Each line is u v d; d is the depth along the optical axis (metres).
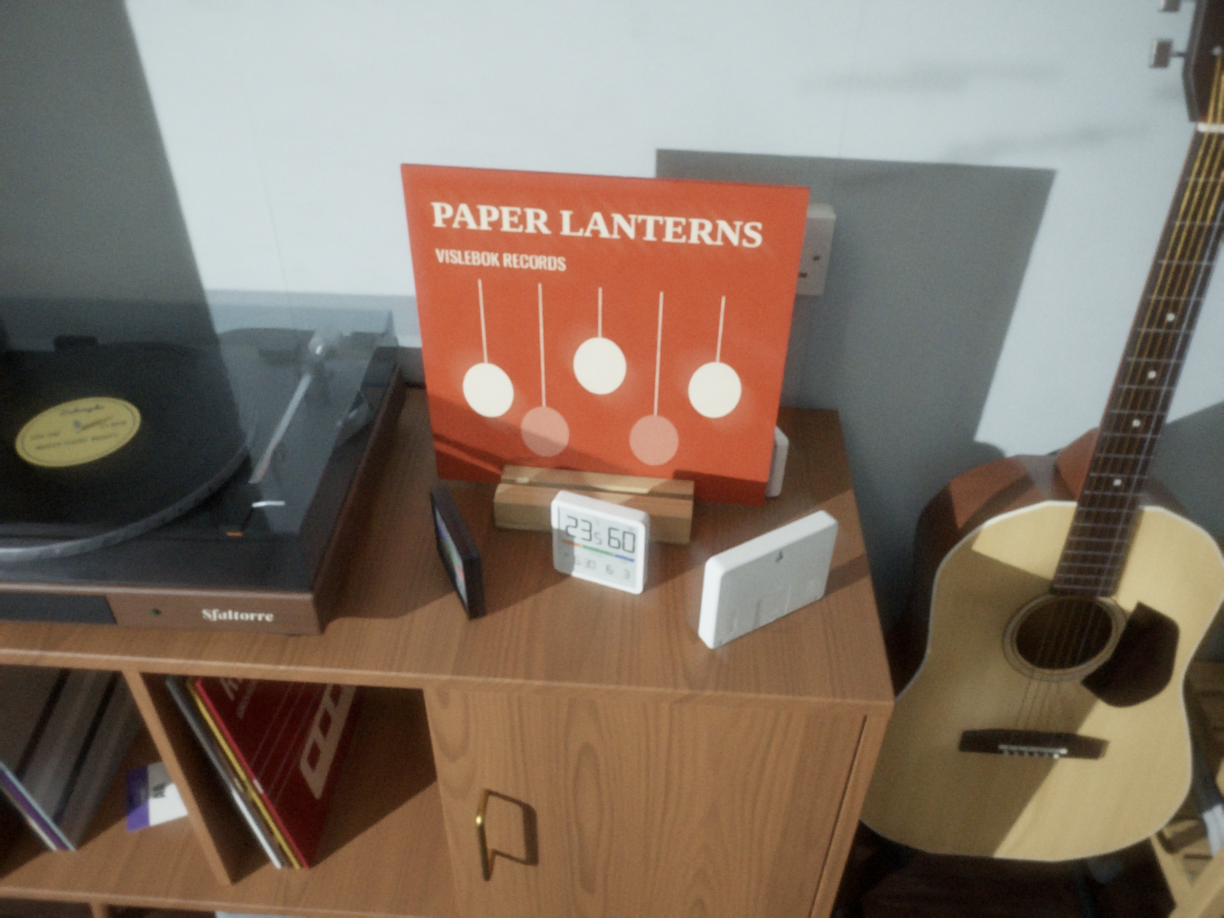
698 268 0.790
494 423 0.911
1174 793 1.113
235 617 0.774
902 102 0.900
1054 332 1.036
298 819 1.059
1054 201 0.949
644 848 0.928
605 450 0.916
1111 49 0.861
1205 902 1.152
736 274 0.790
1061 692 1.052
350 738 1.207
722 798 0.870
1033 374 1.069
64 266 1.062
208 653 0.798
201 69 0.921
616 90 0.909
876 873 1.317
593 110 0.922
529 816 0.907
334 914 1.047
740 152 0.938
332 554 0.799
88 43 0.913
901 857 1.129
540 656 0.801
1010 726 1.079
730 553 0.766
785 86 0.898
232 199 1.001
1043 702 1.044
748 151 0.937
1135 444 0.896
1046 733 1.076
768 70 0.890
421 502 0.946
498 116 0.931
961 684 1.054
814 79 0.892
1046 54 0.867
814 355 1.072
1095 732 1.076
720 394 0.863
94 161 0.985
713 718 0.801
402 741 1.210
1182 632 1.004
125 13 0.894
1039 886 1.306
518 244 0.795
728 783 0.855
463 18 0.879
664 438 0.899
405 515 0.931
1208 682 1.214
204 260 1.047
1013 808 1.140
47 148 0.979
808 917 0.989
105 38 0.909
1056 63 0.871
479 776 0.872
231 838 1.054
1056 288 1.005
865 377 1.085
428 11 0.877
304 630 0.782
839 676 0.789
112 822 1.121
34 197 1.013
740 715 0.796
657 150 0.942
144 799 1.143
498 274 0.814
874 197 0.957
